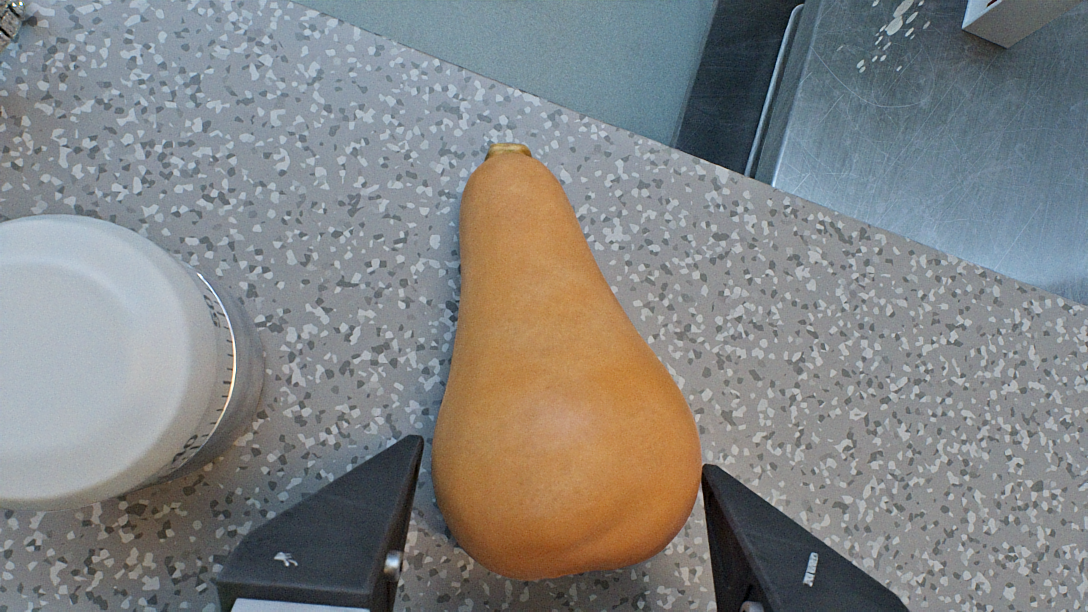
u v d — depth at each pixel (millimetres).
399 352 207
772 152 573
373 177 212
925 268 239
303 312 204
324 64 213
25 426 133
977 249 579
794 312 230
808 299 231
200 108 205
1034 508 237
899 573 226
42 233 140
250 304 202
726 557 155
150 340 140
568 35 1206
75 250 140
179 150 203
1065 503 239
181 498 194
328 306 205
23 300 136
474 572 204
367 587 118
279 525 131
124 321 138
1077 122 608
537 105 223
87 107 200
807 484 224
